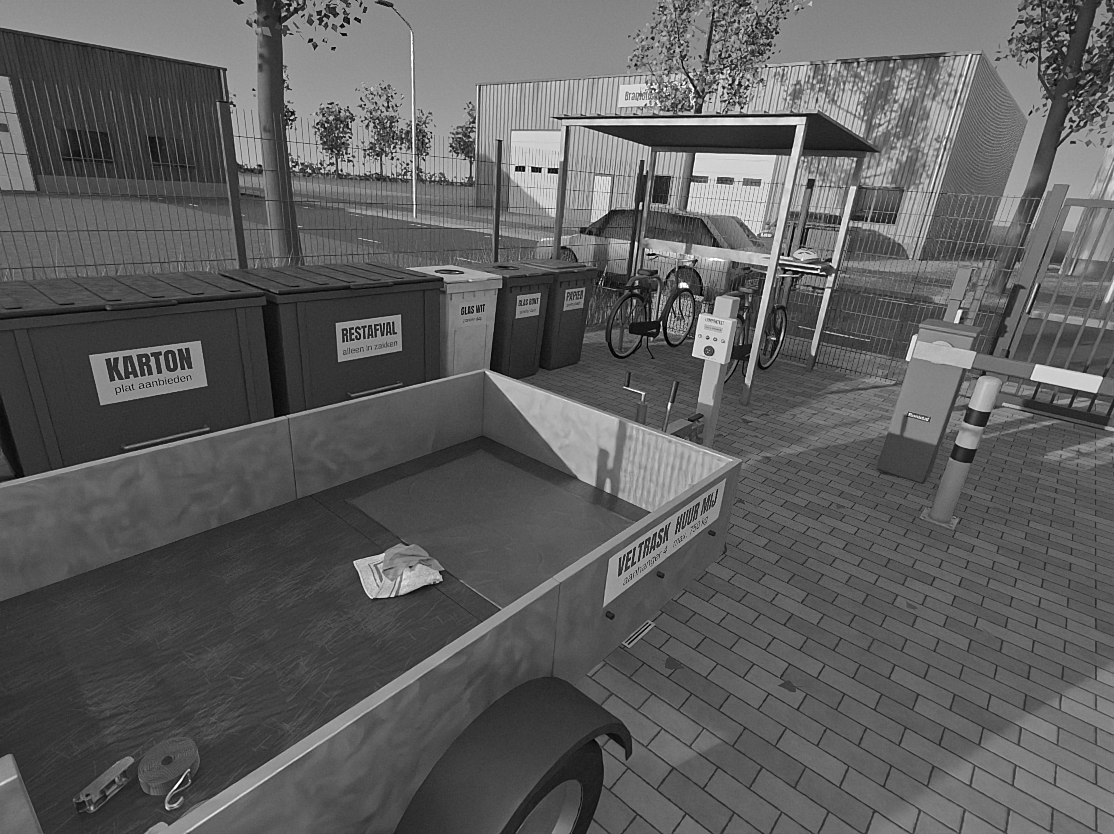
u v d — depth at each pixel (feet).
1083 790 6.311
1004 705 7.333
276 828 3.145
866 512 11.718
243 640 5.367
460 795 3.895
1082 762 6.637
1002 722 7.084
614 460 8.240
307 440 7.559
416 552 6.565
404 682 3.619
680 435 10.581
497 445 9.684
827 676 7.577
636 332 20.338
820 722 6.898
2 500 5.396
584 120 18.497
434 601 6.037
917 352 12.341
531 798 4.085
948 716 7.111
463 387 9.359
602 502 8.175
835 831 5.710
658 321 21.239
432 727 3.934
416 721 3.783
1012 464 14.522
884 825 5.800
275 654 5.240
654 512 5.745
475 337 15.938
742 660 7.735
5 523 5.464
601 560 5.055
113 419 9.864
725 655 7.797
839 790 6.113
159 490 6.392
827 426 16.097
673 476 7.647
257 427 7.007
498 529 7.339
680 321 23.085
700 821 5.709
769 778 6.184
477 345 16.099
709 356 10.757
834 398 18.466
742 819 5.756
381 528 7.202
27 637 5.223
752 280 31.166
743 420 16.065
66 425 9.400
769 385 19.274
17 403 8.861
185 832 2.733
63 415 9.332
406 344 13.916
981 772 6.428
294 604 5.852
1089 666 8.085
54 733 4.387
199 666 5.058
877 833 5.721
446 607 5.966
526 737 4.153
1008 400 17.863
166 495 6.462
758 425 15.800
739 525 10.913
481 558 6.752
